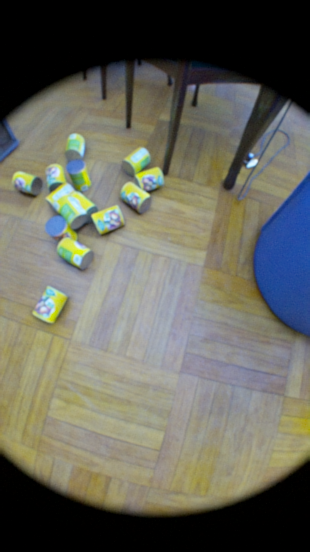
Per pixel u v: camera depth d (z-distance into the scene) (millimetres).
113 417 605
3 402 592
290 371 668
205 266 758
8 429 569
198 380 649
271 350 686
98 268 735
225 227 809
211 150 926
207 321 703
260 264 704
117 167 866
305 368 673
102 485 543
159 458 578
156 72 1134
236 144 950
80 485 537
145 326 687
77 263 675
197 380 649
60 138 908
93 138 913
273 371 666
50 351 649
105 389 627
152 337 679
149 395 629
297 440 602
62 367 637
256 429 612
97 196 819
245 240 798
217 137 956
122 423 602
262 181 891
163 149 910
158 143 920
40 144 894
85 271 729
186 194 843
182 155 905
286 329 709
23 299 690
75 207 662
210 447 593
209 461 580
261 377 660
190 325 696
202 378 651
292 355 684
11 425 574
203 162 900
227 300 727
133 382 638
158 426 605
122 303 705
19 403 596
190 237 788
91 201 811
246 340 691
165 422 609
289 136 1010
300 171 932
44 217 782
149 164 879
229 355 675
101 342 666
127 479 554
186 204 829
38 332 663
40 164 858
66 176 842
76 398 614
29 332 661
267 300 707
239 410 628
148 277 735
